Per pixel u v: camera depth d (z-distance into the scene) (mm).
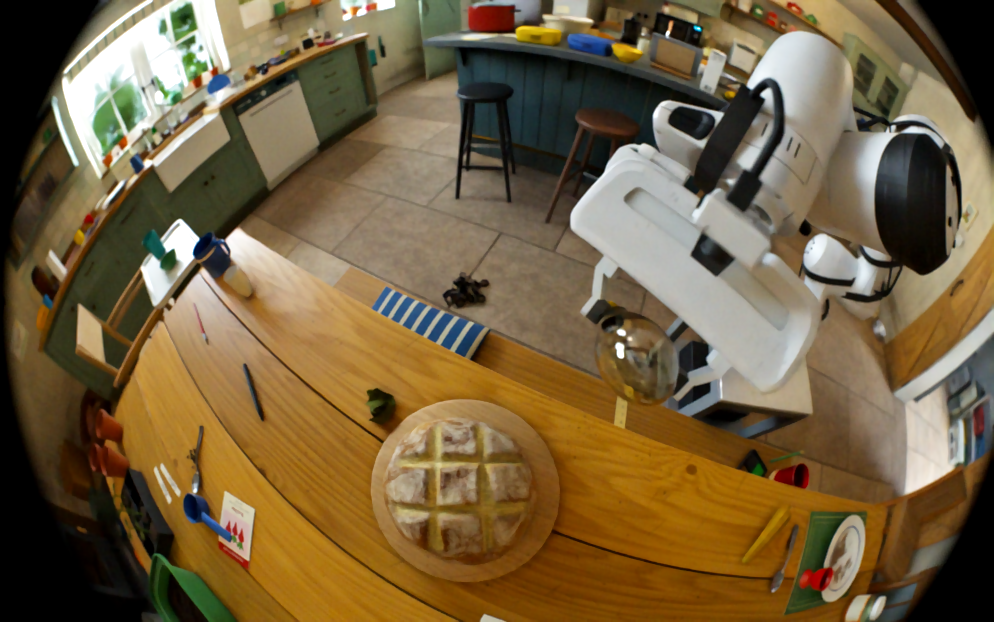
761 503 332
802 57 97
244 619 182
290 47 1714
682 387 193
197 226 1395
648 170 191
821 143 112
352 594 267
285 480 350
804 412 577
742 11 1509
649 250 195
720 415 882
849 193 119
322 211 1806
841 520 259
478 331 811
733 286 169
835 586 166
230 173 1502
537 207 1818
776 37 1579
